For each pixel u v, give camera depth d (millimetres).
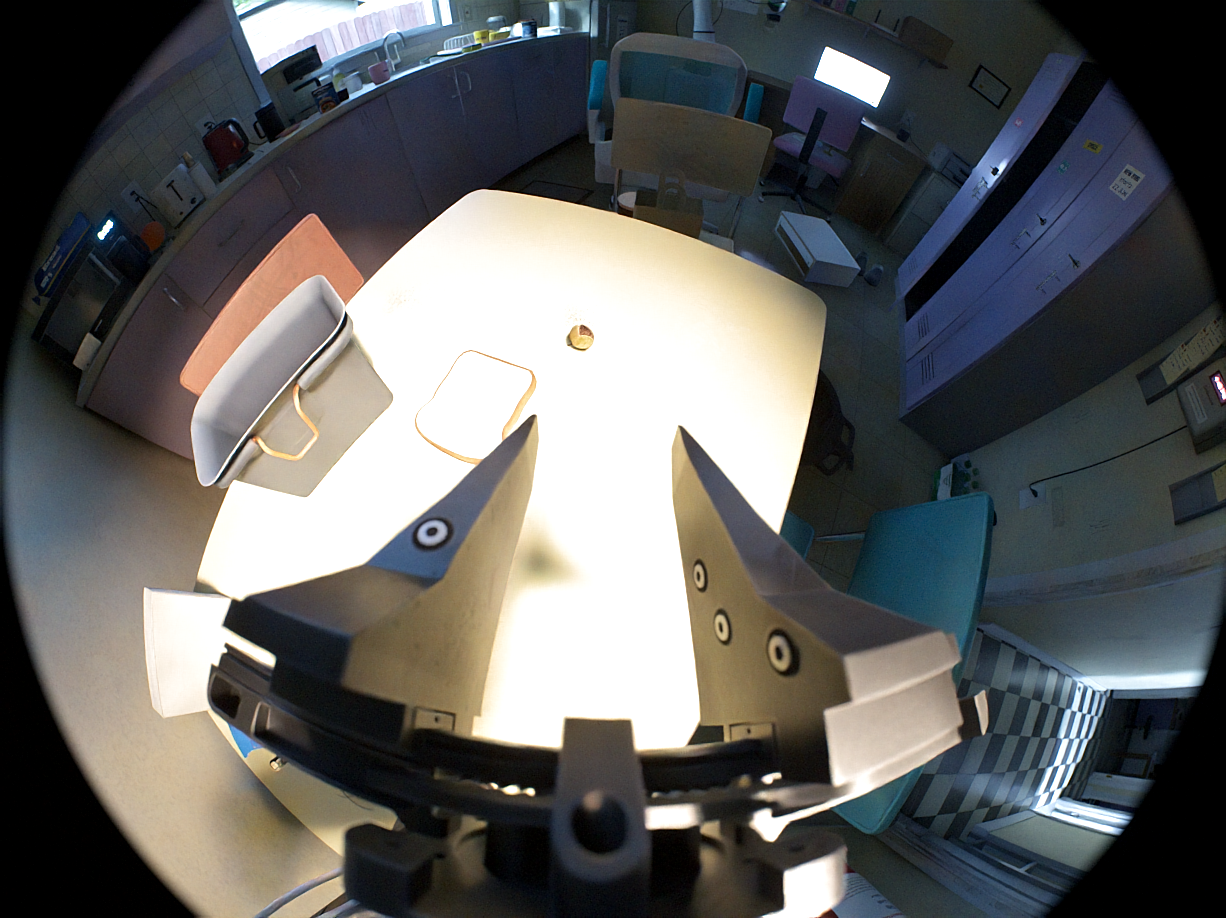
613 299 395
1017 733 693
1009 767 616
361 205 930
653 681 263
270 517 281
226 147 341
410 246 429
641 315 388
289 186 596
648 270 417
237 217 483
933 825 585
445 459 319
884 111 1180
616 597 287
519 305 386
